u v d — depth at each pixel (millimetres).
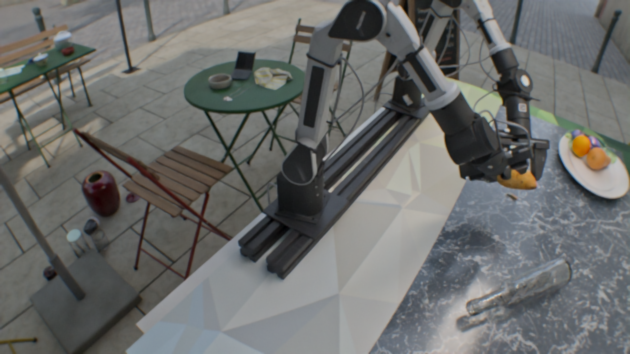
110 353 1287
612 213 775
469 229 752
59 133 2696
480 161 562
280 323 583
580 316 553
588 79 4011
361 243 728
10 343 1157
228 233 1889
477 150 519
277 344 552
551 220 766
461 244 719
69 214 1940
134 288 1576
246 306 608
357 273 669
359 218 784
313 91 555
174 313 586
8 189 1001
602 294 586
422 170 920
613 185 847
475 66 3915
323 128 630
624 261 647
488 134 511
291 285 646
